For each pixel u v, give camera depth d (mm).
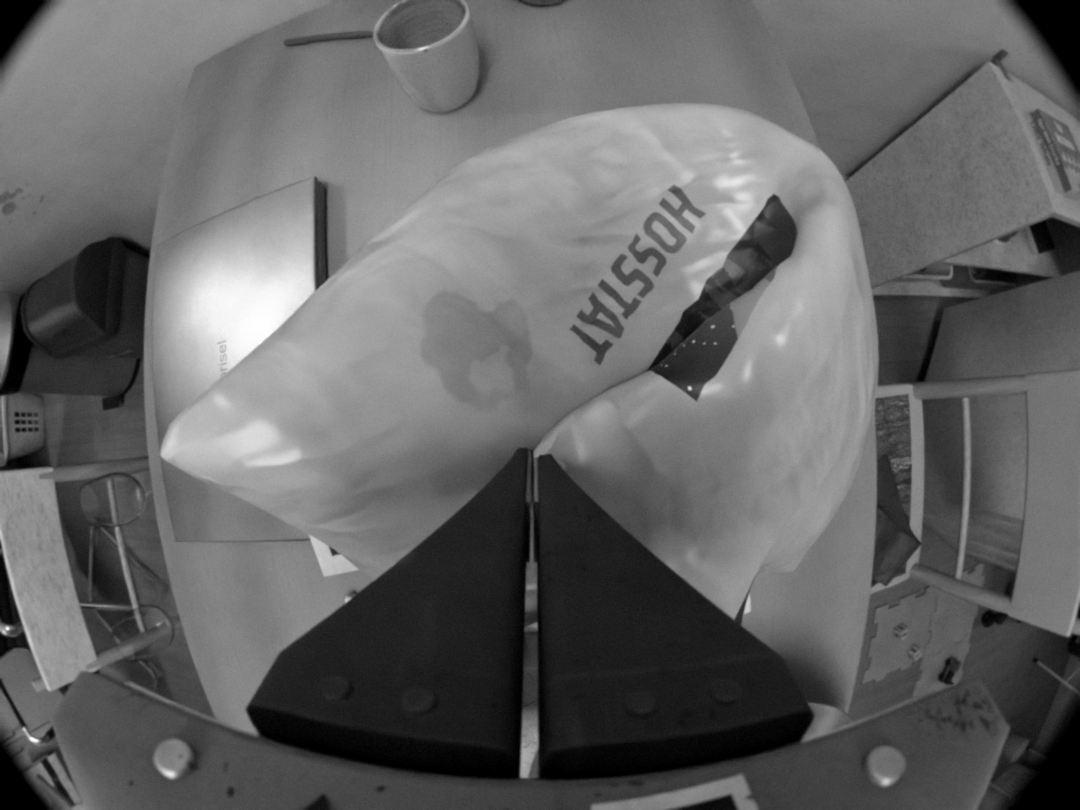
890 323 1027
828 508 186
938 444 806
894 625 996
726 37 339
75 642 397
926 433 868
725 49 339
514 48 352
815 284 121
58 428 1211
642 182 168
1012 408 586
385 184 357
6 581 665
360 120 360
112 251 708
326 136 362
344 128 361
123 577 1173
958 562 477
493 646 61
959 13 263
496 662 57
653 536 176
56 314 627
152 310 348
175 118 480
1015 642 941
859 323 137
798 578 329
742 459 152
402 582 75
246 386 122
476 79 326
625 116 162
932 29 326
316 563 355
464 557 85
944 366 880
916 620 989
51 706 807
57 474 444
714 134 157
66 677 351
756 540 181
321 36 358
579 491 118
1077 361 412
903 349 1023
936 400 872
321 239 348
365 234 357
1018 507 486
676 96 342
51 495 426
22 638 697
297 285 336
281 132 366
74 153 421
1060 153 261
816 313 123
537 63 351
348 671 52
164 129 492
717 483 160
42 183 433
